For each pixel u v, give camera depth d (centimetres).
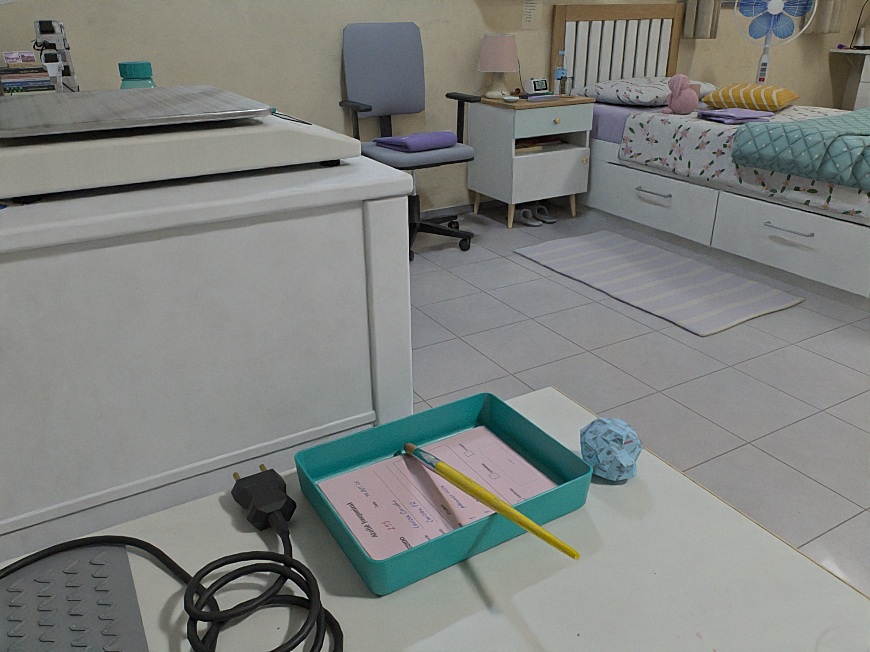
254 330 48.5
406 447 51.5
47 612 39.2
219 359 48.0
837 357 229.3
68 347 42.7
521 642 37.4
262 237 46.4
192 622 36.8
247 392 49.9
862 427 191.6
